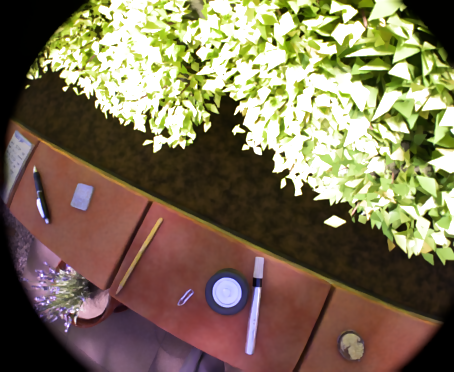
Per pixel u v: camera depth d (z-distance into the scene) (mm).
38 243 870
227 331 303
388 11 193
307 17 342
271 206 837
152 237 342
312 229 806
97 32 521
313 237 799
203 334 304
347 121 404
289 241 802
